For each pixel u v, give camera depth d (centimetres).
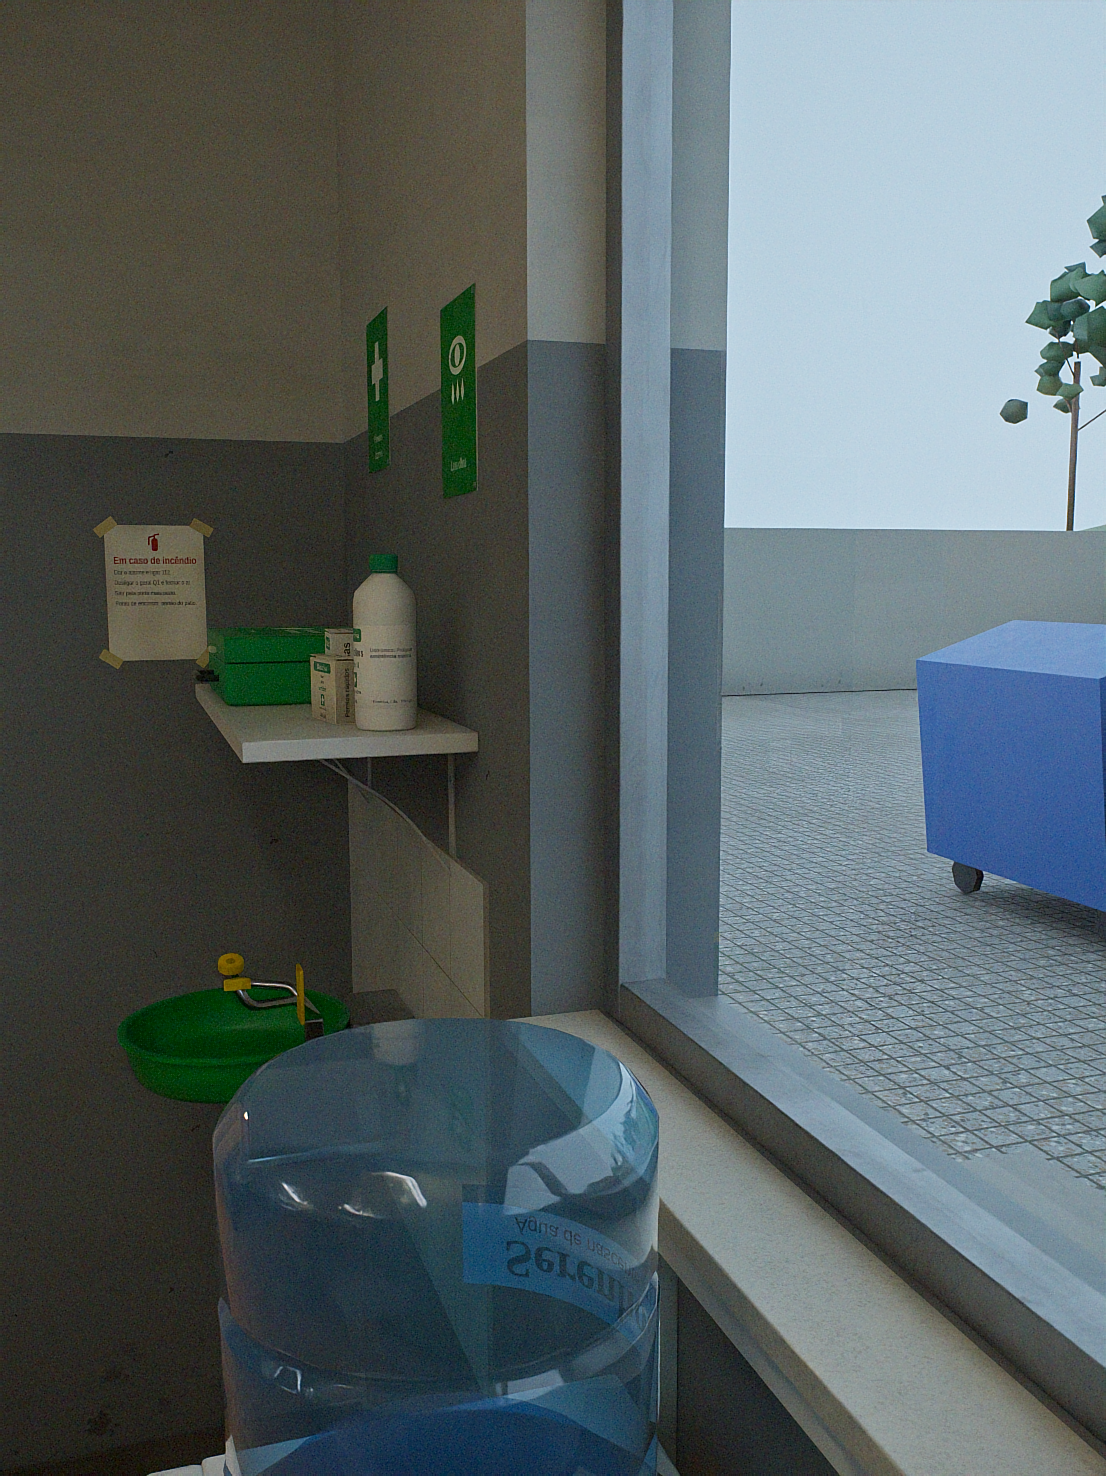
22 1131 210.7
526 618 124.0
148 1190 218.3
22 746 203.8
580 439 122.8
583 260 120.8
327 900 222.1
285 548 213.0
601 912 129.3
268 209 205.9
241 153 203.7
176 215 201.7
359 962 217.7
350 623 215.2
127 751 208.9
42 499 200.5
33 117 193.9
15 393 197.5
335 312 211.1
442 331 148.8
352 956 224.1
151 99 198.7
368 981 210.4
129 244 200.1
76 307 198.8
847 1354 72.6
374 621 140.8
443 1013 161.2
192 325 204.4
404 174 164.1
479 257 133.8
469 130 135.3
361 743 137.8
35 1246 213.5
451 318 144.7
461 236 140.0
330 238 209.4
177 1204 220.1
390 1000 183.3
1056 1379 68.3
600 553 124.8
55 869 207.5
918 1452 64.5
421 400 160.8
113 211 198.8
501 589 131.5
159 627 208.1
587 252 120.9
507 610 129.9
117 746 208.3
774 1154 97.3
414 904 174.5
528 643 123.8
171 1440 223.5
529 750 125.0
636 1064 115.5
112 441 202.7
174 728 210.8
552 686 124.8
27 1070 209.8
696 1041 110.4
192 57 199.8
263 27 202.5
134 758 209.3
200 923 215.8
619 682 122.8
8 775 203.6
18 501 199.4
